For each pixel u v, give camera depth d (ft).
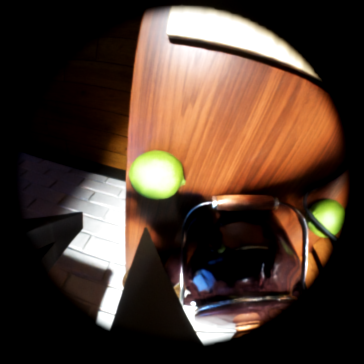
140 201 0.866
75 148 2.829
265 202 0.662
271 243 0.568
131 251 1.181
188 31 0.402
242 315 0.448
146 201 0.861
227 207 0.686
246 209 0.679
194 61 0.487
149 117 0.608
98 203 2.191
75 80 2.147
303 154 0.616
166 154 0.586
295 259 0.551
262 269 0.513
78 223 0.236
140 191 0.582
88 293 1.240
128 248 1.161
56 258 0.193
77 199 2.138
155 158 0.554
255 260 0.524
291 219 0.827
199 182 0.753
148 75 0.524
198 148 0.658
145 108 0.590
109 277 1.424
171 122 0.610
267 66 0.465
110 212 2.113
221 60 0.476
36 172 2.343
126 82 2.131
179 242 1.040
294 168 0.657
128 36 1.790
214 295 0.538
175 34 0.411
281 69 0.462
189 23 0.389
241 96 0.531
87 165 2.794
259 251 0.541
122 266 1.554
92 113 2.427
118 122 2.476
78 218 0.234
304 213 0.794
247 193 0.759
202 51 0.467
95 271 1.429
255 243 0.568
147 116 0.606
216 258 0.577
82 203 2.106
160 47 0.471
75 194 2.194
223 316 0.469
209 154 0.667
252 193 0.756
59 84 2.183
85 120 2.503
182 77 0.518
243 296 0.479
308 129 0.557
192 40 0.439
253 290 0.486
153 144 0.669
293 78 0.470
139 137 0.658
